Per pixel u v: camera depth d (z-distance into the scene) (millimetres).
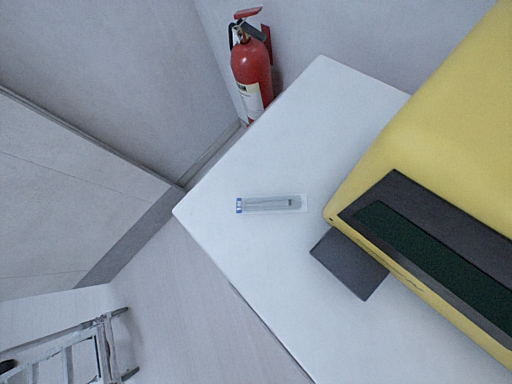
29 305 1590
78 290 1529
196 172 1574
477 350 254
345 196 193
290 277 326
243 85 710
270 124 417
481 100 92
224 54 966
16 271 885
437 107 96
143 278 1437
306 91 420
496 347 206
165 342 1279
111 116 879
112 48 734
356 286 277
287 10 542
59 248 970
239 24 558
